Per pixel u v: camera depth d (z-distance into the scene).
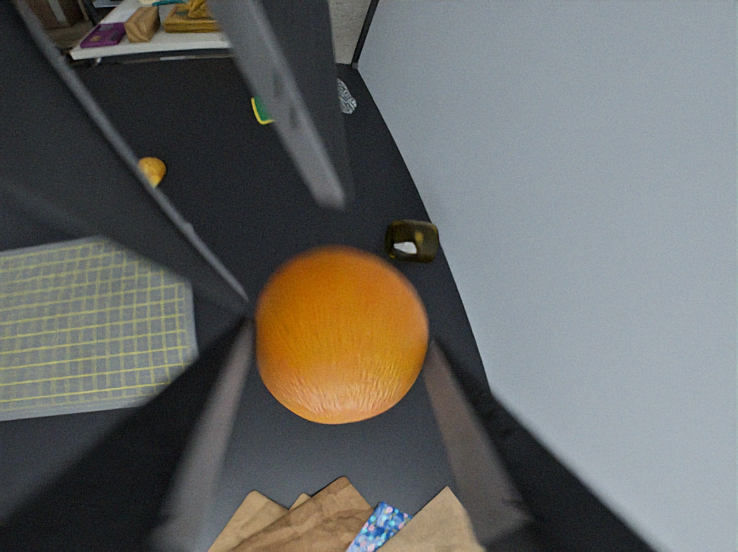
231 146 0.509
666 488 0.164
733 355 0.128
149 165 0.390
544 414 0.344
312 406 0.080
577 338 0.296
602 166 0.239
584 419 0.278
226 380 0.067
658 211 0.189
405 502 0.330
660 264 0.193
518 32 0.285
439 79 0.472
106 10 1.689
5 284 0.239
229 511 0.254
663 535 0.153
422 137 0.567
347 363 0.078
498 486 0.051
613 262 0.245
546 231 0.332
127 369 0.284
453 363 0.096
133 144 0.431
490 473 0.055
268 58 0.054
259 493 0.279
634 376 0.219
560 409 0.317
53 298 0.270
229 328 0.086
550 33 0.244
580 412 0.285
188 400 0.053
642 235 0.209
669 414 0.177
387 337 0.083
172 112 0.498
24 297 0.248
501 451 0.058
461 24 0.376
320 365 0.077
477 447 0.064
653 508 0.171
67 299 0.280
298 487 0.300
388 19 0.585
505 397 0.427
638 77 0.173
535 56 0.276
